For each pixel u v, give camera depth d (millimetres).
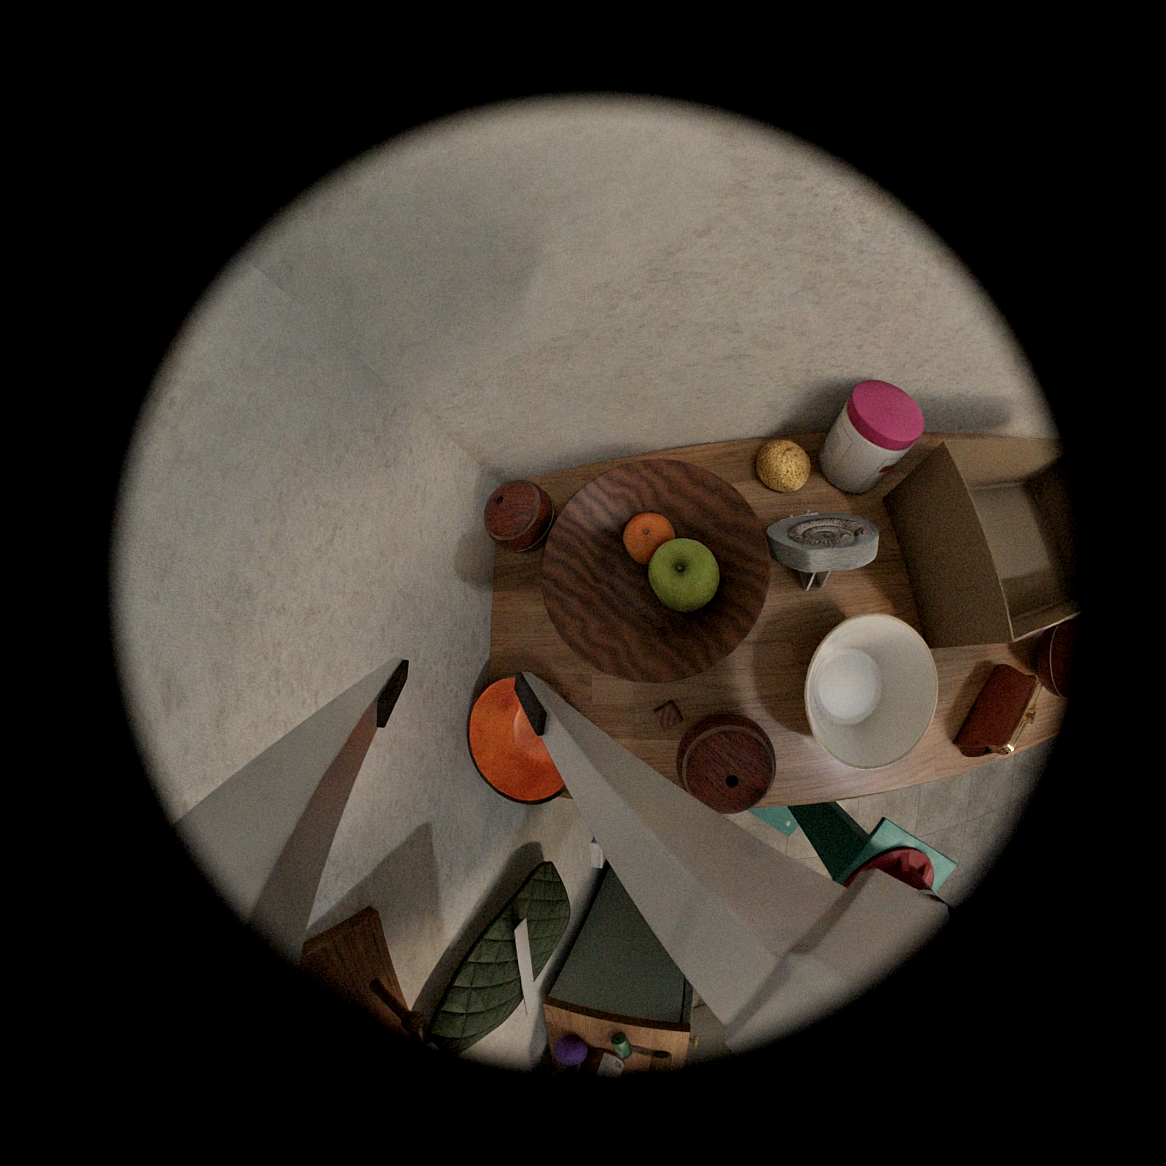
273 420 154
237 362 115
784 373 263
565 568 355
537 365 270
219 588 123
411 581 300
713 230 139
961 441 172
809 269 151
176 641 93
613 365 273
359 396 230
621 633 338
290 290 132
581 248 160
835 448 283
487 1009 172
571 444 400
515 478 476
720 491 306
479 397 305
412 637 294
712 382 289
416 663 294
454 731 333
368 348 215
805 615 307
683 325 225
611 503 362
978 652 220
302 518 186
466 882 286
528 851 433
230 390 116
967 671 222
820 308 182
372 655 243
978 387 190
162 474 82
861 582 292
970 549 173
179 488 94
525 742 363
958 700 219
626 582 371
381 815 213
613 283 189
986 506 238
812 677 265
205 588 114
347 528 228
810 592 310
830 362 236
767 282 172
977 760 190
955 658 231
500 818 383
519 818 429
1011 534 217
